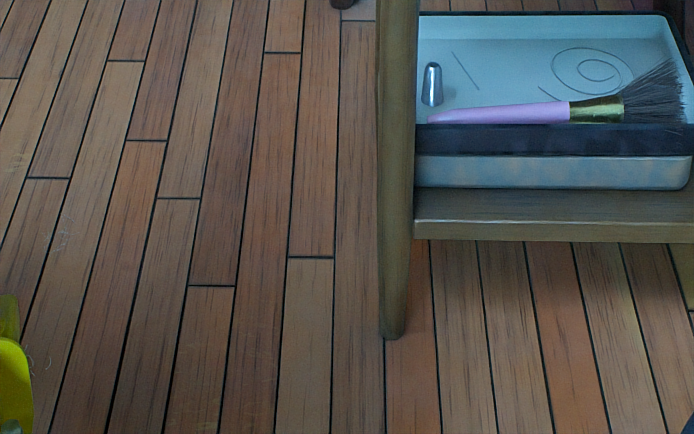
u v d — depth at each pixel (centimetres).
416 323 90.8
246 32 123.1
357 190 103.2
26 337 89.5
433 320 91.5
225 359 87.9
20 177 104.4
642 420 83.7
